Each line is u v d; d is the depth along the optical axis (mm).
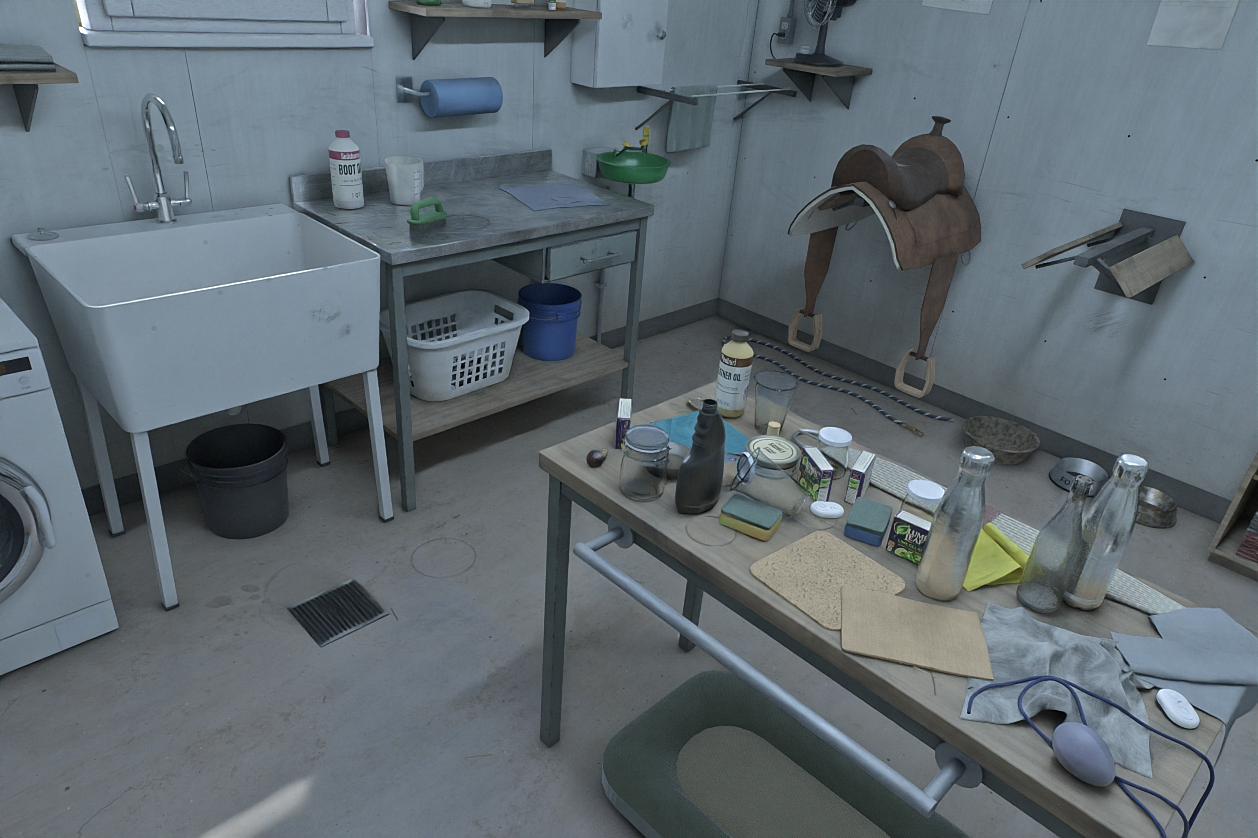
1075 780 1083
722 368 1811
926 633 1291
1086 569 1335
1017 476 3357
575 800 1940
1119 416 3304
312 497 2882
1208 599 2770
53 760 1944
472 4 2776
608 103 3515
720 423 1451
